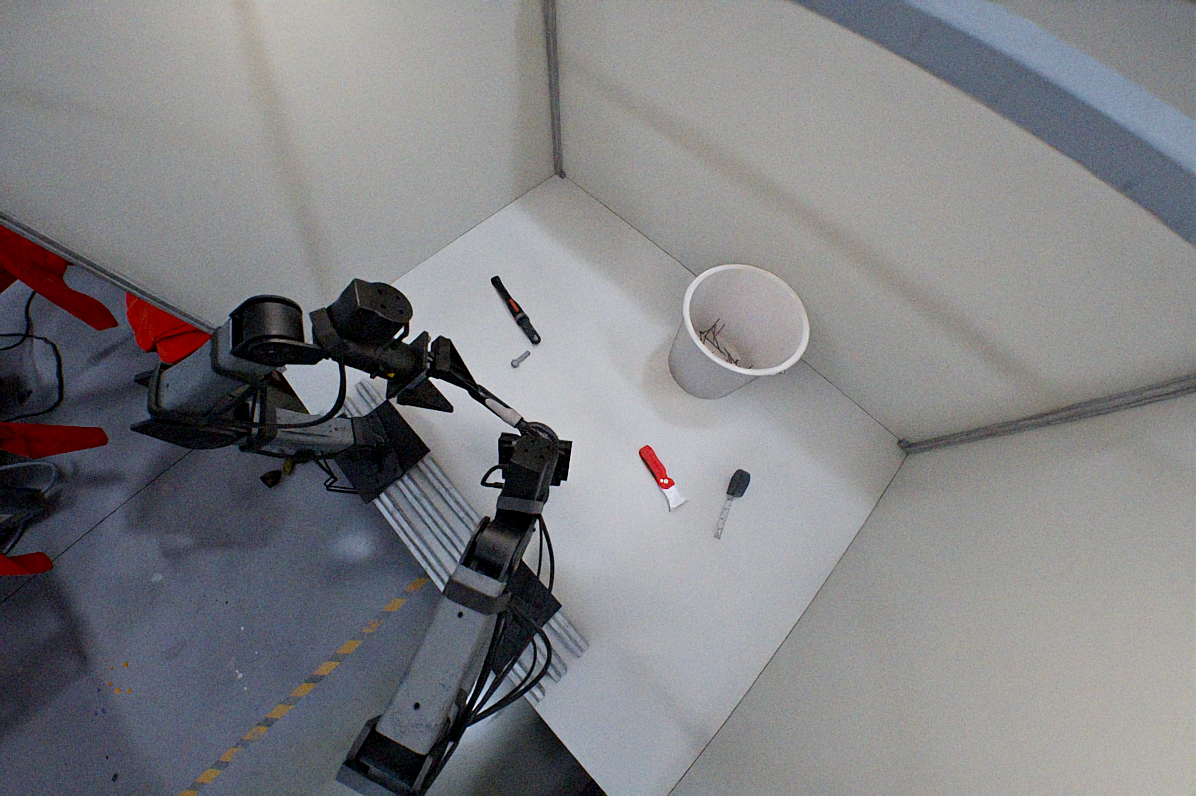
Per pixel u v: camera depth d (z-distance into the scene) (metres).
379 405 0.881
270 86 0.564
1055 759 0.293
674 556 0.807
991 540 0.535
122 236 0.553
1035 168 0.424
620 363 0.974
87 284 2.041
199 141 0.547
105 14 0.390
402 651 1.433
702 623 0.759
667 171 0.894
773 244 0.814
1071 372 0.533
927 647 0.493
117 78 0.435
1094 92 0.092
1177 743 0.235
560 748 1.329
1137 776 0.240
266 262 0.759
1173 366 0.426
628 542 0.816
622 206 1.113
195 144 0.546
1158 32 0.284
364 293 0.392
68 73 0.400
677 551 0.810
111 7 0.390
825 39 0.500
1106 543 0.393
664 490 0.844
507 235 1.122
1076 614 0.369
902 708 0.455
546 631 0.749
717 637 0.750
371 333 0.415
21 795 1.173
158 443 1.708
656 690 0.714
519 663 0.710
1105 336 0.471
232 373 0.379
